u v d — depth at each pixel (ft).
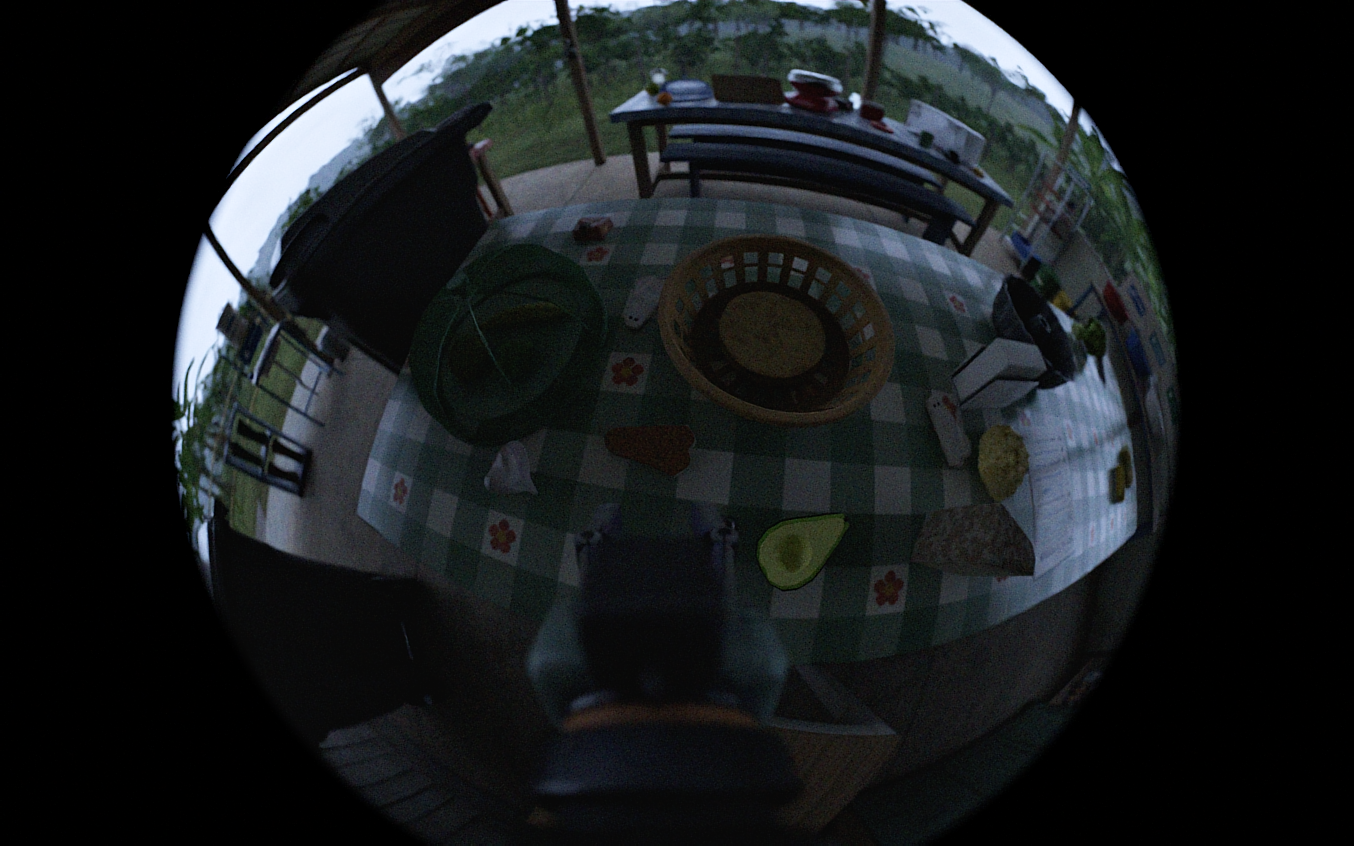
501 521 1.117
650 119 3.704
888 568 0.916
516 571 1.030
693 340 1.346
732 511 1.079
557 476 1.181
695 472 1.148
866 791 1.239
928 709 1.809
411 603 2.986
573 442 1.235
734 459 1.155
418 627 2.826
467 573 1.026
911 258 1.566
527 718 2.345
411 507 1.157
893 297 1.426
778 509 1.065
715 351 1.352
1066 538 0.677
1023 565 0.478
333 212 0.984
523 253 1.217
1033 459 0.942
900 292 1.440
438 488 1.191
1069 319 1.307
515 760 1.945
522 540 1.082
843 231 1.679
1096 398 0.938
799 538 0.935
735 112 3.272
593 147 6.868
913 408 1.163
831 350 1.312
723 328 1.254
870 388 0.925
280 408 5.529
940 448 1.073
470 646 2.777
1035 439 0.981
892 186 3.815
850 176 3.889
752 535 1.037
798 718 2.225
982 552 0.567
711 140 5.245
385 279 1.859
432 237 2.224
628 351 1.390
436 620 2.905
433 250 2.308
